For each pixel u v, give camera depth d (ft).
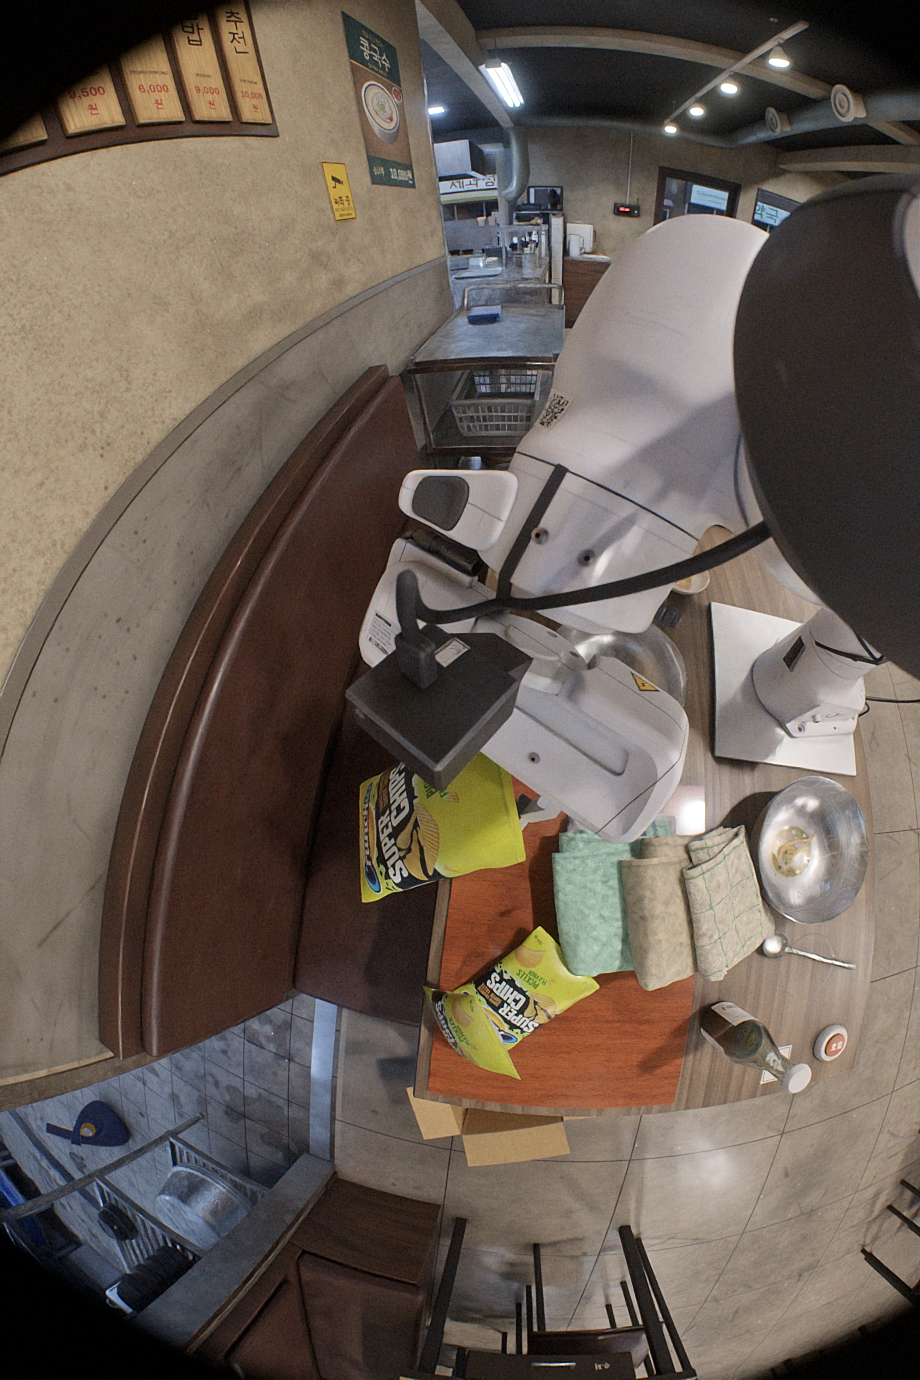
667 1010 1.228
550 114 3.636
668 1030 1.186
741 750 1.667
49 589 0.753
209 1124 2.097
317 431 2.096
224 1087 2.426
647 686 0.611
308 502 1.931
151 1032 0.796
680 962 1.098
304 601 2.061
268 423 1.719
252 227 0.884
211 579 1.571
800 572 0.203
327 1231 1.126
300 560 1.957
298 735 2.124
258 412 1.610
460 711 0.390
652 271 0.253
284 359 1.638
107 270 0.416
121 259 0.434
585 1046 1.189
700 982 1.273
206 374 1.170
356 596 2.701
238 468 1.606
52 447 0.606
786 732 1.677
